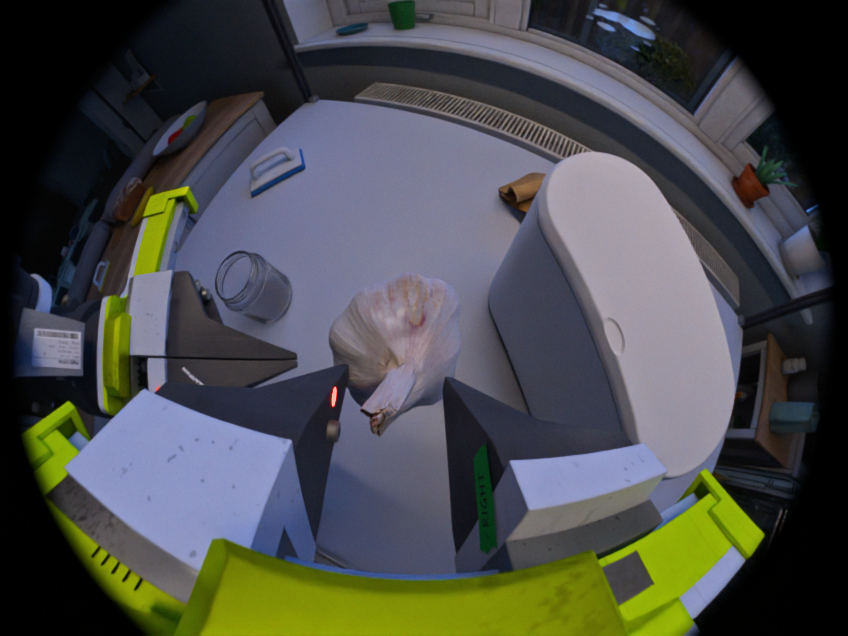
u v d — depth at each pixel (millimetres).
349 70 589
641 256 137
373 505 317
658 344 129
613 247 145
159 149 518
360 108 485
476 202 405
